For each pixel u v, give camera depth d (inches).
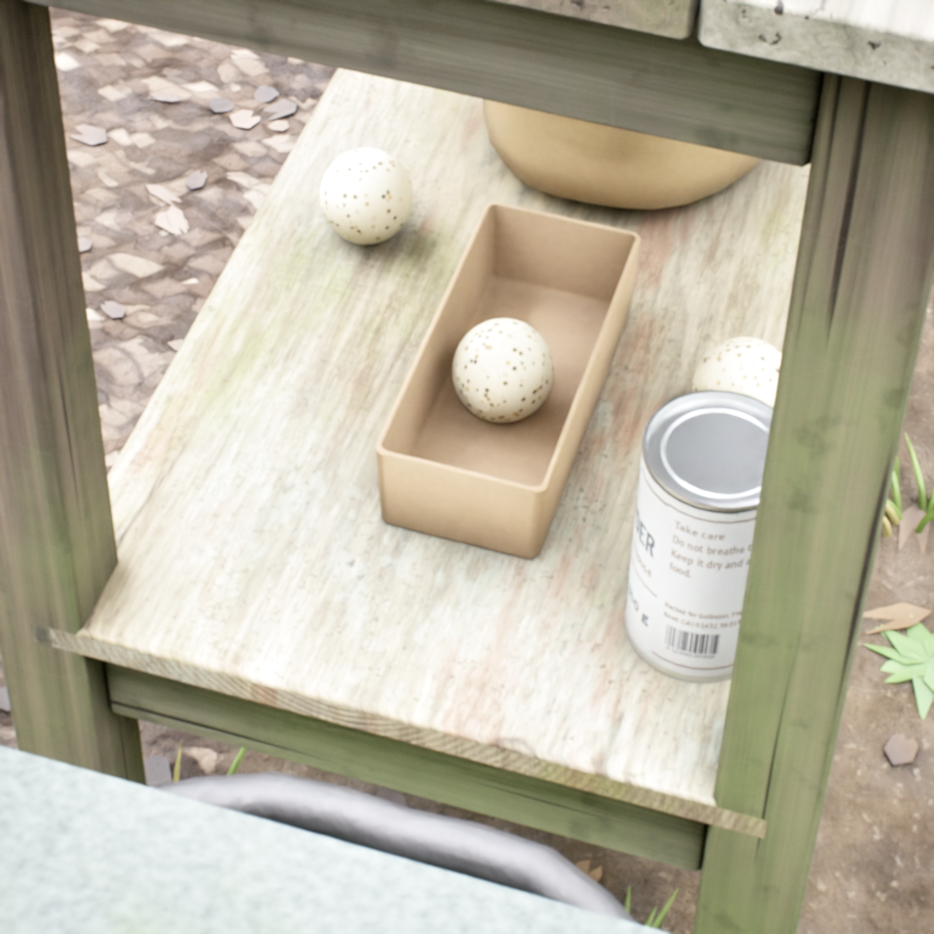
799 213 54.56
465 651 45.10
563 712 44.13
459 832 16.72
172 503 47.58
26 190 37.98
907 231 32.79
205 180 71.80
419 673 44.69
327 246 53.27
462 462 48.46
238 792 16.86
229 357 50.63
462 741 43.83
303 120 73.99
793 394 35.49
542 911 14.82
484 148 55.91
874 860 55.05
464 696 44.33
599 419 49.62
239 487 47.95
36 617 45.26
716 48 30.32
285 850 15.05
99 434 43.78
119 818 15.14
